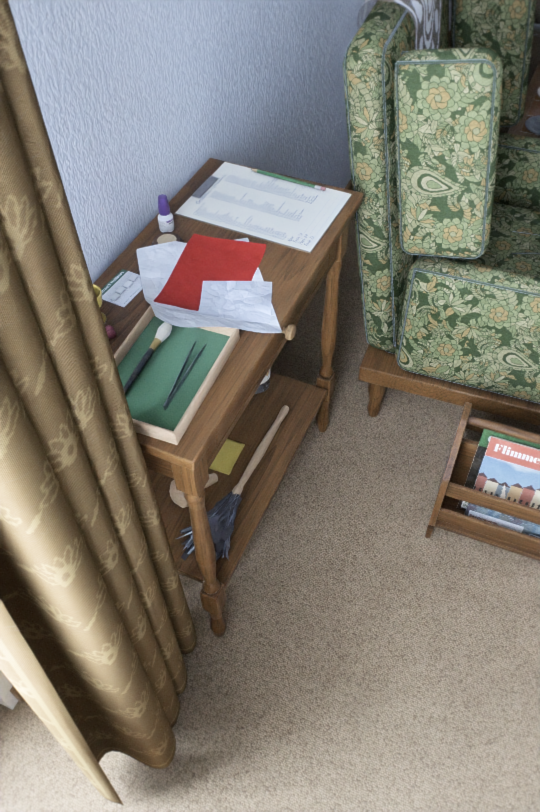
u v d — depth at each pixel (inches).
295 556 68.67
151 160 53.19
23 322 23.64
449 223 57.26
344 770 56.27
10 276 22.50
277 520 71.33
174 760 56.95
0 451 23.59
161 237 52.06
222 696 60.16
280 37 67.77
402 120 52.46
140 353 44.73
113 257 52.47
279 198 55.98
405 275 67.01
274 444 67.77
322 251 51.69
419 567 67.69
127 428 35.56
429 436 77.98
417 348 68.14
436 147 52.87
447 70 48.70
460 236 57.83
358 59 50.92
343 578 67.07
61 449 28.18
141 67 48.33
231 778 56.02
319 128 86.49
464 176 53.80
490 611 64.70
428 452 76.56
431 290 62.43
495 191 78.49
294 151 80.91
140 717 45.27
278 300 48.25
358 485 73.92
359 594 65.99
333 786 55.53
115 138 48.09
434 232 58.40
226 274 50.05
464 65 48.18
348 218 54.60
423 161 54.07
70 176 44.88
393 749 57.22
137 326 45.34
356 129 54.54
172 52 51.30
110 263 52.35
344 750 57.23
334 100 88.47
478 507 66.25
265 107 69.59
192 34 53.05
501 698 59.68
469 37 68.24
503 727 58.17
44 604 33.98
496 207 76.85
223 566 59.46
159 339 44.74
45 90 40.40
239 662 62.02
